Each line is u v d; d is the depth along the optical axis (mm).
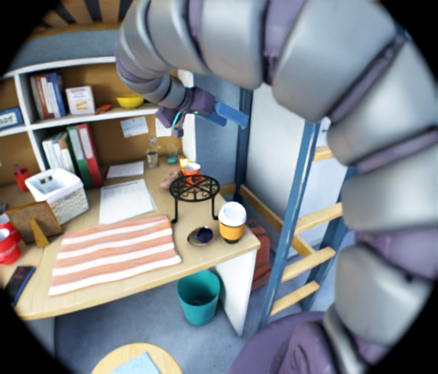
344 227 857
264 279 1297
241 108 1465
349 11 109
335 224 924
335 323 149
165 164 1261
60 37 903
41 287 531
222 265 1096
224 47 155
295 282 1393
